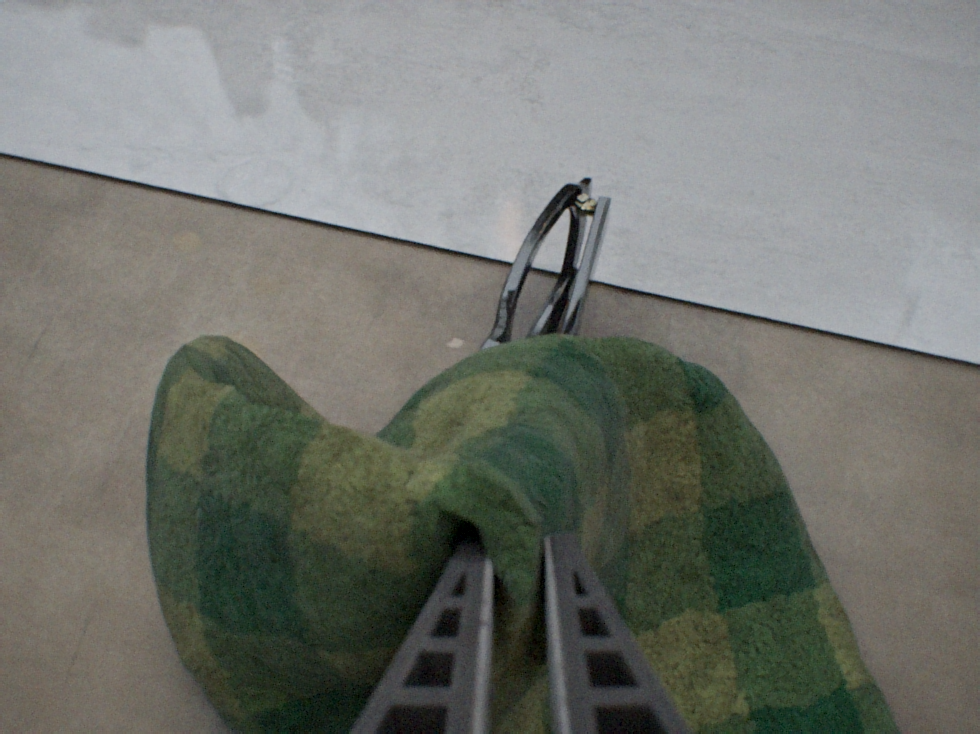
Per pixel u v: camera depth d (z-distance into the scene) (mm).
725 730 212
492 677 136
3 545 239
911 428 269
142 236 297
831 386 276
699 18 366
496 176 315
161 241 296
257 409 155
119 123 322
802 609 226
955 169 326
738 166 322
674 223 306
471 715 91
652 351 216
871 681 221
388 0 365
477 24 359
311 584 150
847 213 312
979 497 258
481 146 323
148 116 324
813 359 281
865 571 245
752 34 362
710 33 362
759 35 362
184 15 355
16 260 290
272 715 181
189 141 318
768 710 215
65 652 225
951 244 306
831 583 242
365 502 135
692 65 351
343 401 267
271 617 160
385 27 356
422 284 291
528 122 330
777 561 228
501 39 355
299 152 317
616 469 194
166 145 317
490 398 175
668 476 223
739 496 226
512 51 351
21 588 233
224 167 312
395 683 96
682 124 333
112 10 355
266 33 351
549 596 119
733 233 305
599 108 336
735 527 227
